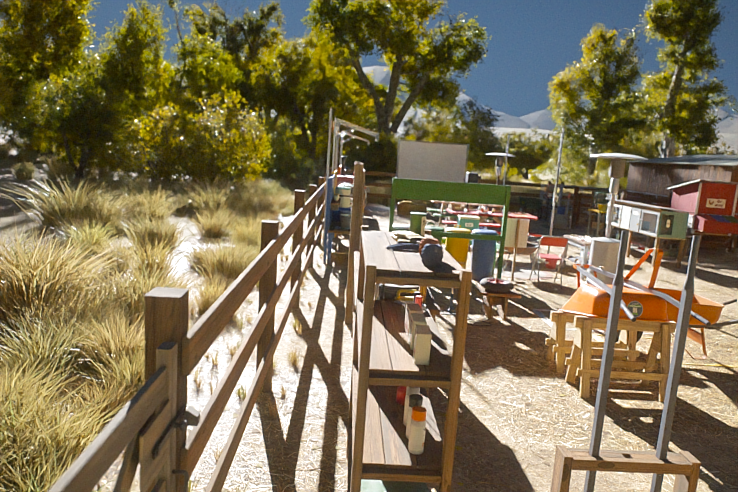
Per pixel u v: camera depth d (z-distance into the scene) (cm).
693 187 1307.6
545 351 563.7
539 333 622.8
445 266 228.0
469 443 369.5
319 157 3971.9
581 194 1693.3
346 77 3627.1
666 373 459.0
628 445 382.1
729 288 956.3
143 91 3067.0
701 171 1595.2
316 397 421.9
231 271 762.0
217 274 758.6
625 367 482.2
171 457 178.3
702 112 4291.7
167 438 168.7
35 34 2850.6
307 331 573.3
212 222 1126.6
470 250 1165.4
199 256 779.7
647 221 1221.0
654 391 480.2
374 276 210.0
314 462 334.0
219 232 1085.4
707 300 588.7
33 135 2321.6
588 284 497.3
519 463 349.2
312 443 355.5
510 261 1068.2
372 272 209.7
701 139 4325.6
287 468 325.8
